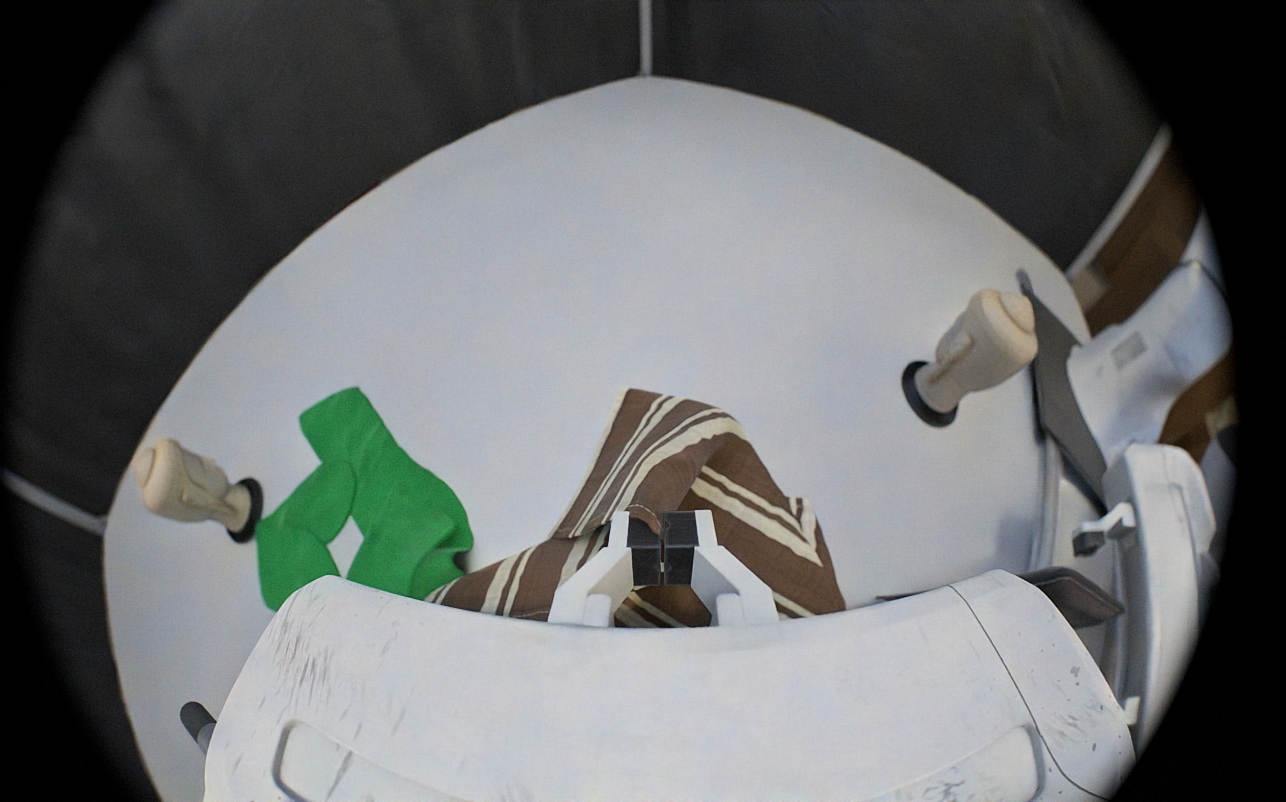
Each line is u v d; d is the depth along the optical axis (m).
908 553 0.179
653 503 0.105
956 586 0.052
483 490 0.217
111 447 0.193
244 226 0.321
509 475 0.221
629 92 0.646
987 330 0.142
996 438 0.209
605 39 0.605
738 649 0.054
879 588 0.172
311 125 0.316
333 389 0.264
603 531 0.167
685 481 0.129
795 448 0.220
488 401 0.248
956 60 0.268
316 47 0.229
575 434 0.233
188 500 0.132
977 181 0.431
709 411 0.182
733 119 0.532
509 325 0.281
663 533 0.099
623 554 0.090
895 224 0.357
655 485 0.114
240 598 0.170
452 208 0.392
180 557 0.178
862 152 0.492
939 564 0.171
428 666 0.051
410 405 0.250
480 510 0.211
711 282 0.295
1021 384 0.233
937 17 0.220
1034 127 0.231
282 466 0.229
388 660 0.051
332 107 0.328
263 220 0.341
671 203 0.361
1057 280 0.341
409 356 0.274
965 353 0.166
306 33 0.197
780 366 0.251
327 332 0.301
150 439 0.257
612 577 0.087
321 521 0.204
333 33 0.231
